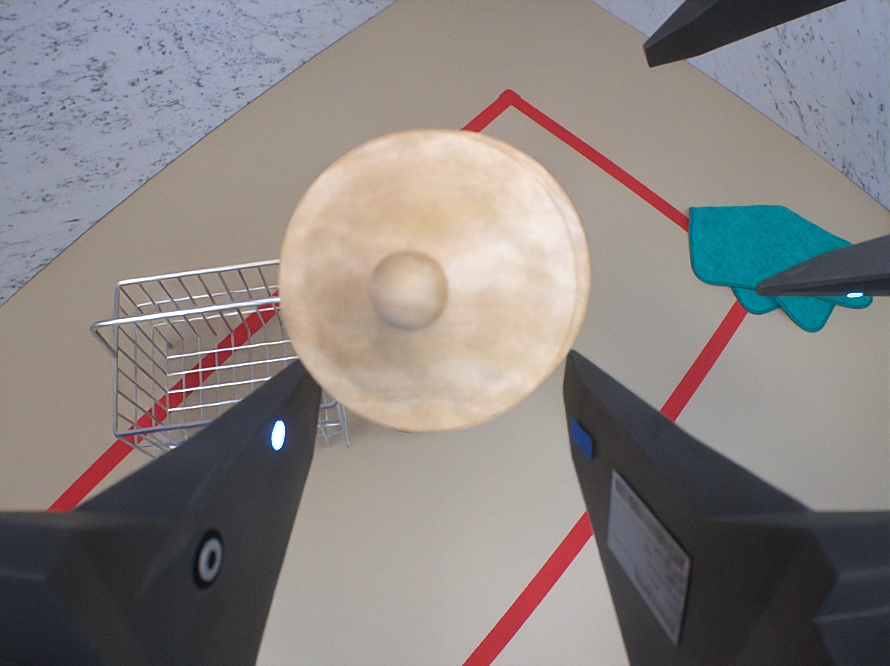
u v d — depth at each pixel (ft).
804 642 0.165
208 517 0.255
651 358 1.860
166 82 1.761
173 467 0.271
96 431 1.642
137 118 1.762
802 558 0.171
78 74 1.485
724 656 0.216
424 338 0.272
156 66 1.687
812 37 1.949
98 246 1.867
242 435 0.300
